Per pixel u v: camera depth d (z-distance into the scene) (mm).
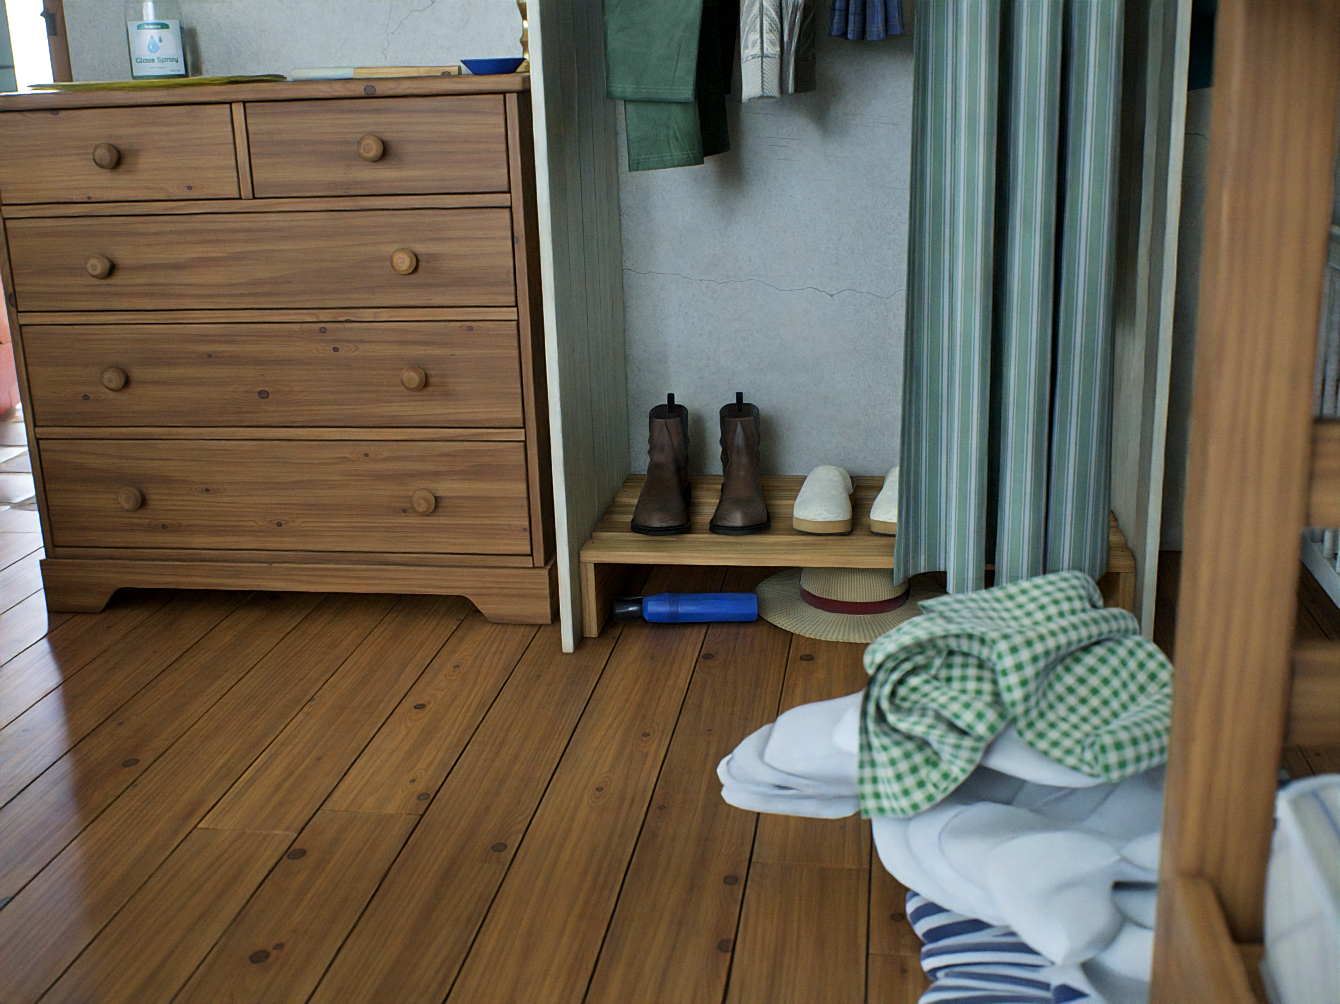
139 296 2487
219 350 2494
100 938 1656
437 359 2441
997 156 2096
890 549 2395
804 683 2270
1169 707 1421
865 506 2660
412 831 1872
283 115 2363
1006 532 2115
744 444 2572
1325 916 872
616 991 1534
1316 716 1035
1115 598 2354
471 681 2319
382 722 2184
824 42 2635
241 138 2384
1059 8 1907
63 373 2548
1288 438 962
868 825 1847
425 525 2529
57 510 2626
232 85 2350
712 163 2724
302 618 2609
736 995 1521
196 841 1861
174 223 2441
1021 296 2009
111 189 2441
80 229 2469
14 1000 1548
